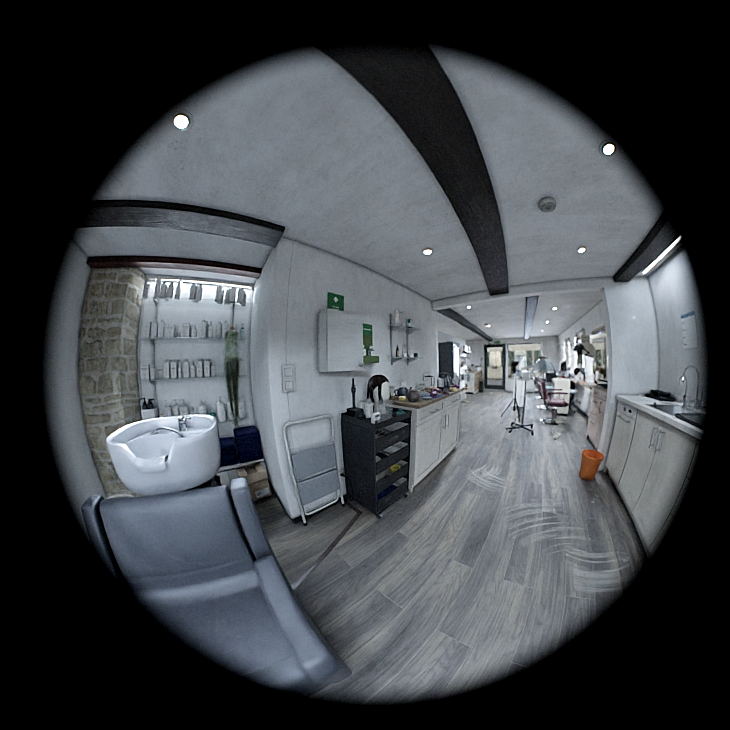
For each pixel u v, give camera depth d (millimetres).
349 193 721
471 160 406
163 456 516
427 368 2465
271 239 966
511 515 981
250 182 510
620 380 906
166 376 987
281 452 1079
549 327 4244
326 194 711
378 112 274
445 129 292
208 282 1270
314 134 349
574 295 1866
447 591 530
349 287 1483
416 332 2254
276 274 1030
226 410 1508
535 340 6109
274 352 1062
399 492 1384
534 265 1209
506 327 4902
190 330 1177
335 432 1403
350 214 894
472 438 2649
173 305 1072
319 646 127
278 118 237
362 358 1407
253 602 250
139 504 221
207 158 279
